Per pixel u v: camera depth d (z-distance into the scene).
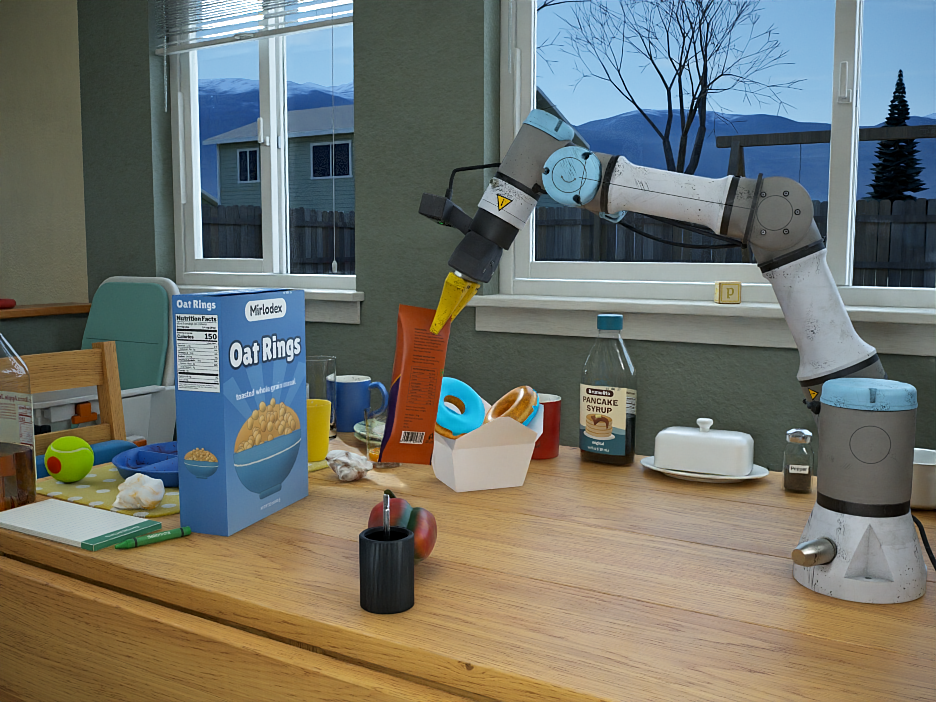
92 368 1.823
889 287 1.760
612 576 0.950
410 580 0.861
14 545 1.083
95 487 1.286
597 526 1.124
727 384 1.826
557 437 1.490
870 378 0.944
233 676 0.860
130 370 2.272
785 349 1.760
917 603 0.872
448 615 0.849
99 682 0.972
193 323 1.061
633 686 0.710
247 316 1.099
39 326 2.638
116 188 2.723
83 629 0.978
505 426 1.252
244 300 1.092
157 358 2.226
